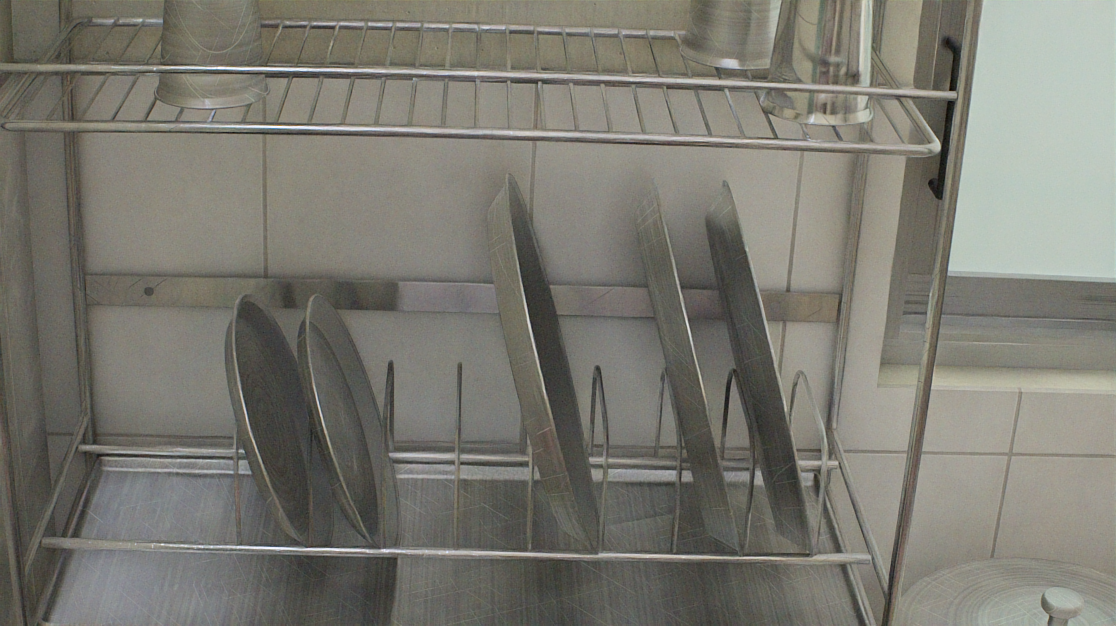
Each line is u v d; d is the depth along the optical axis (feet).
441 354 4.752
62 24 4.218
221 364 4.705
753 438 4.227
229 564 4.386
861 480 5.036
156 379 4.706
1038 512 5.137
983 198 5.031
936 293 3.824
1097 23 4.830
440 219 4.586
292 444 4.479
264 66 3.484
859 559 4.330
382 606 4.281
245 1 3.592
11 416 4.345
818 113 3.776
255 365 4.333
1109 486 5.121
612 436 4.904
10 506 3.846
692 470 4.012
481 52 4.429
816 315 4.778
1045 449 5.046
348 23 4.267
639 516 4.741
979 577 4.736
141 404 4.734
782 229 4.683
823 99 3.765
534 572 4.466
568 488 3.936
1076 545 5.199
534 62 4.453
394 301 4.652
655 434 4.665
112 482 4.685
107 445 4.531
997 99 4.904
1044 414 4.996
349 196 4.535
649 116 4.516
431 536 4.577
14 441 4.381
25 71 3.431
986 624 4.501
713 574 4.518
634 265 4.691
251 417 4.170
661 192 4.608
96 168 4.434
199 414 4.763
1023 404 4.976
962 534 5.145
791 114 3.790
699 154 4.572
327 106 4.425
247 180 4.489
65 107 4.311
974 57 3.600
